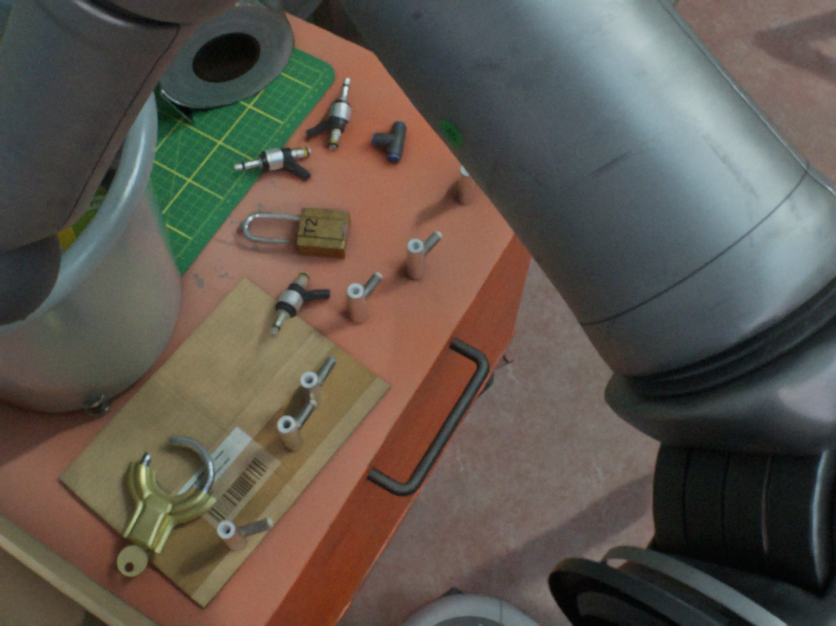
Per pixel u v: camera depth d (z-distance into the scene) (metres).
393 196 0.894
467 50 0.249
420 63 0.259
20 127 0.363
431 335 0.835
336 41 0.972
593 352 1.472
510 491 1.382
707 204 0.242
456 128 0.265
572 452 1.406
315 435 0.793
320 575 0.890
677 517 0.298
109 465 0.782
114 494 0.772
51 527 0.765
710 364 0.253
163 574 0.749
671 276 0.247
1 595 0.733
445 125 0.269
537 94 0.246
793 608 0.236
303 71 0.952
